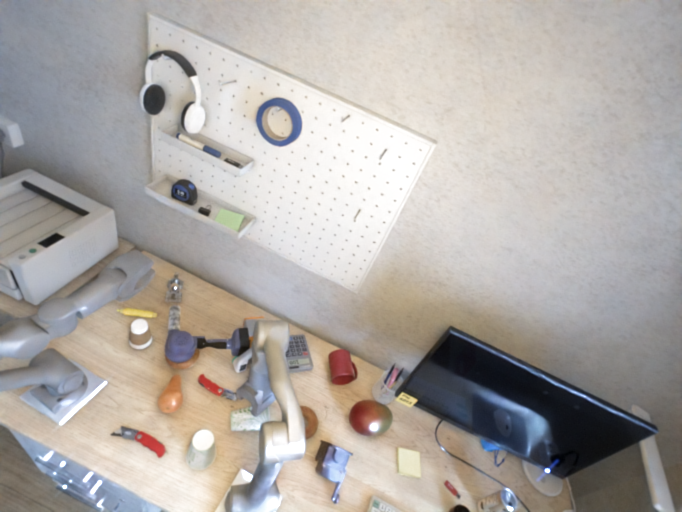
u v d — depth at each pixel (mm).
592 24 649
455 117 812
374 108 858
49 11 981
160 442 969
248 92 907
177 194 1092
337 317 1328
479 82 757
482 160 847
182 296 1324
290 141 889
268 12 808
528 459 1026
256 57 875
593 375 1107
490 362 873
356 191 973
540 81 722
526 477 1237
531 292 1009
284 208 1083
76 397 969
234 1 817
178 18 880
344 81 843
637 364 1034
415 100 818
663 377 1031
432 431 1251
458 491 1132
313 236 1110
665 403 1082
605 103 709
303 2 775
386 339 1312
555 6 651
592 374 1106
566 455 969
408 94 816
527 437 977
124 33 948
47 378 868
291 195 1048
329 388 1248
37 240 1154
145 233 1404
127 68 1006
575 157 781
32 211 1228
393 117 856
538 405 902
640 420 842
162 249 1428
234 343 1156
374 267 1137
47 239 1119
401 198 942
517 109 764
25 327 759
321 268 1176
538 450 992
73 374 902
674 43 631
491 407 956
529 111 759
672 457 1199
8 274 1064
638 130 718
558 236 893
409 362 1345
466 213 936
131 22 925
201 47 877
